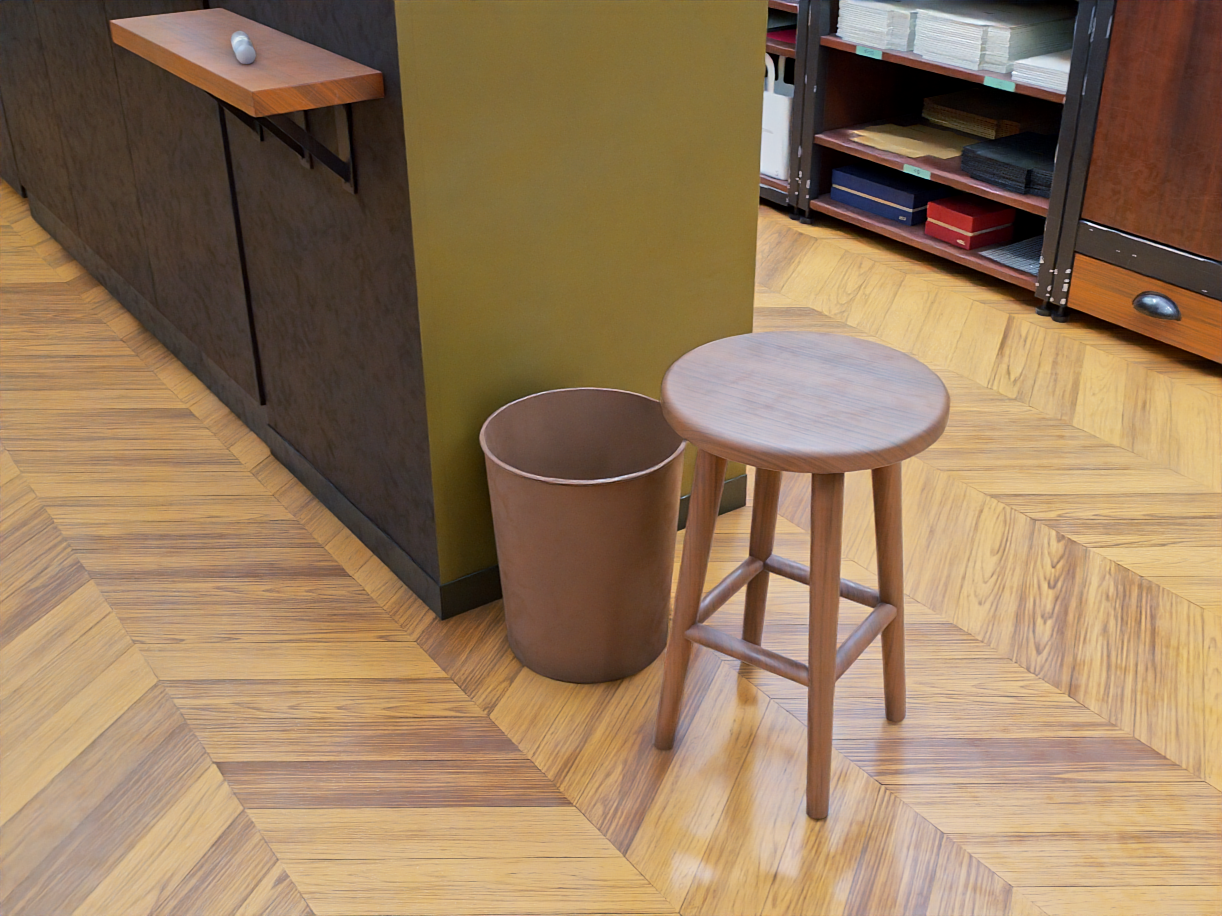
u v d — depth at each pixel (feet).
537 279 5.536
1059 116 10.221
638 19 5.327
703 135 5.741
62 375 8.223
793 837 4.782
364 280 5.625
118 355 8.480
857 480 7.033
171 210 7.543
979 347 8.521
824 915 4.469
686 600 4.866
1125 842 4.753
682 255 5.935
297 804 4.941
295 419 6.854
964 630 5.867
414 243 5.138
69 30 8.246
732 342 4.901
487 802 4.946
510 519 5.264
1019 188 8.958
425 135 4.990
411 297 5.289
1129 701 5.436
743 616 5.556
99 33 7.734
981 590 6.137
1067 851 4.716
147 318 8.755
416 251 5.157
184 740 5.257
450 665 5.667
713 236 5.996
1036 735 5.257
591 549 5.189
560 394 5.715
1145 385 8.021
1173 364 8.281
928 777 5.051
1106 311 8.540
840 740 5.237
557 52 5.174
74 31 8.159
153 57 5.489
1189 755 5.151
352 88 4.902
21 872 4.655
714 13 5.527
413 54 4.835
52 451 7.360
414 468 5.748
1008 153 9.188
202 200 7.038
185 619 5.969
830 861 4.681
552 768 5.105
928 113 10.679
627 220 5.685
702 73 5.611
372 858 4.704
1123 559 6.357
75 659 5.717
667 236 5.844
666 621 5.679
